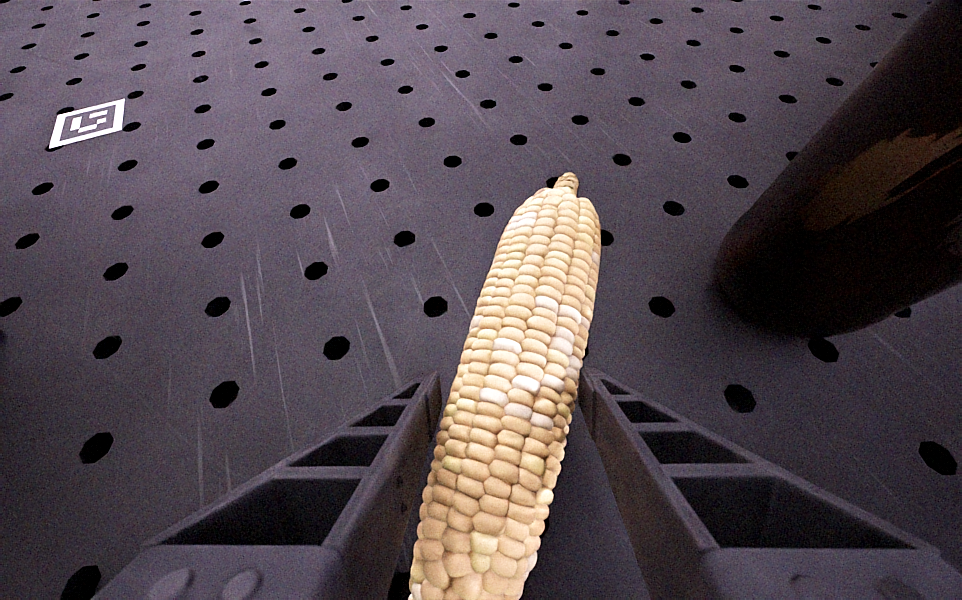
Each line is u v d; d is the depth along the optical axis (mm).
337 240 192
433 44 306
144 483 131
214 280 180
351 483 64
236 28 333
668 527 55
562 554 117
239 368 154
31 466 136
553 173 215
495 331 115
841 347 152
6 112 267
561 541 119
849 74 265
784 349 153
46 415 146
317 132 244
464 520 89
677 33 305
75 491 131
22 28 345
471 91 266
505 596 90
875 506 122
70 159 235
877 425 135
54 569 118
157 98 272
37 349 162
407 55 297
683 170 214
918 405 139
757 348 153
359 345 159
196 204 209
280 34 324
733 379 146
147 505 128
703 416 139
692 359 151
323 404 145
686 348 154
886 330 156
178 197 213
